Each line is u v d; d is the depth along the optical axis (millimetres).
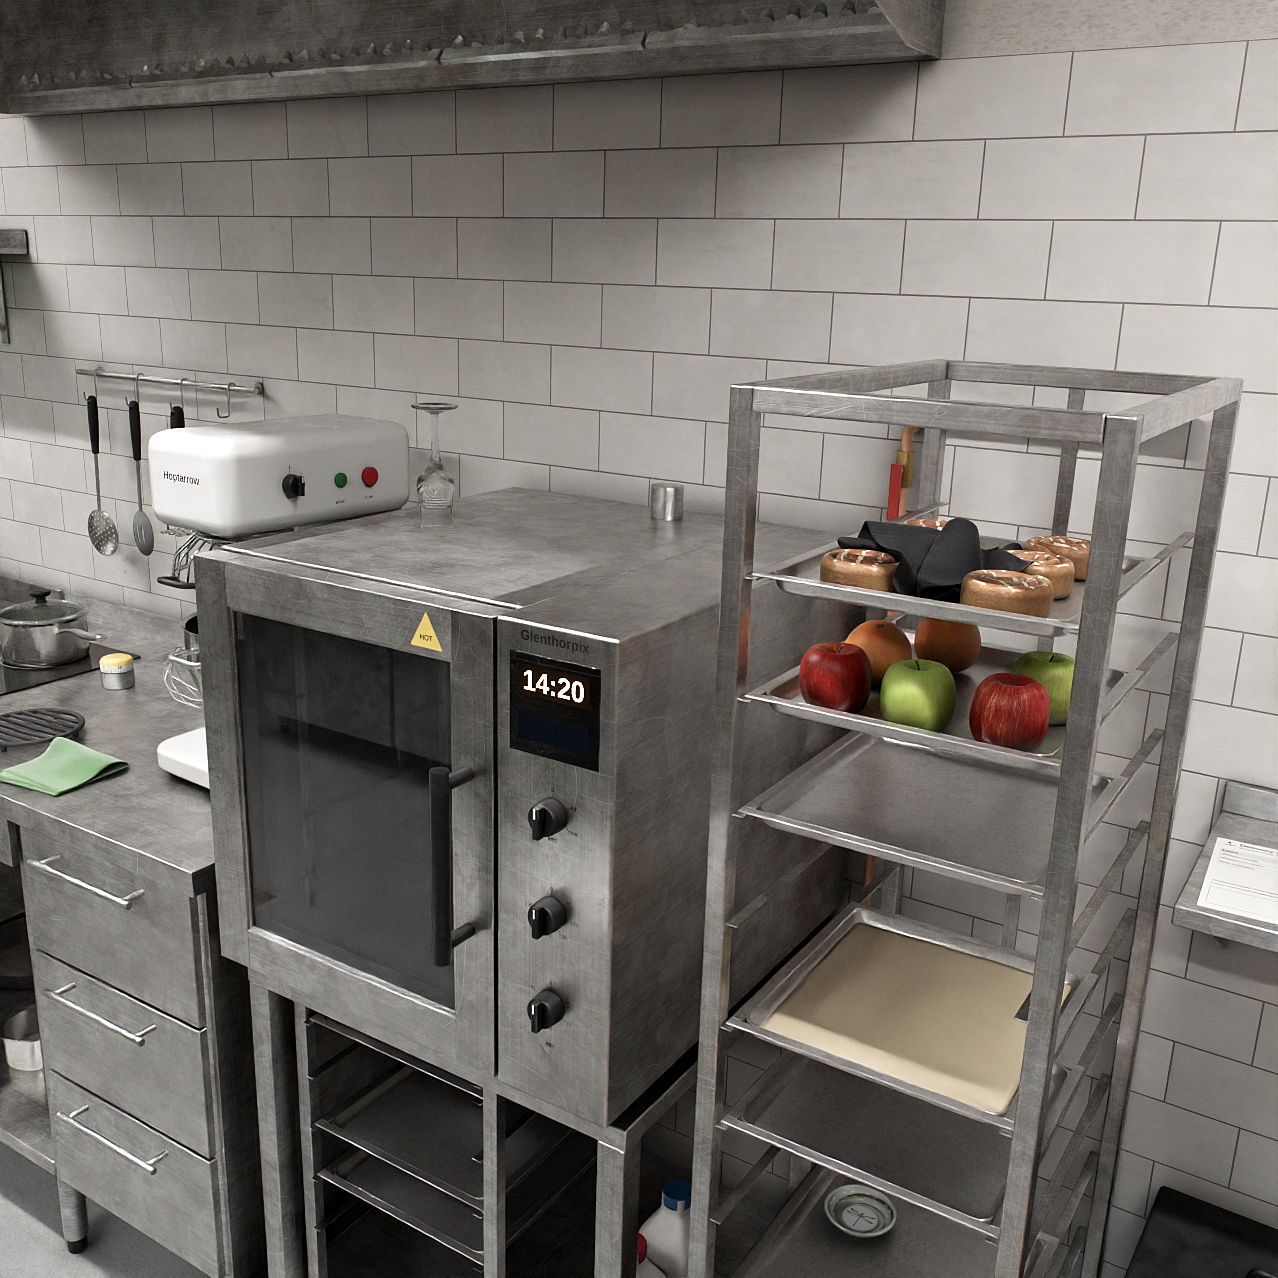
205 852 1835
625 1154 1525
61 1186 2240
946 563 1307
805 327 1856
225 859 1748
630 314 2011
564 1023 1464
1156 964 1783
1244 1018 1733
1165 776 1643
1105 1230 1834
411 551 1674
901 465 1759
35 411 2925
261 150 2363
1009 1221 1278
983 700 1228
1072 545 1369
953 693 1264
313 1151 1921
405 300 2255
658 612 1411
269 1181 1945
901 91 1707
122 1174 2088
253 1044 1888
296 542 1708
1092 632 1102
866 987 1538
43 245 2775
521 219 2083
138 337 2671
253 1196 2011
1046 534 1733
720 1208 1520
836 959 1599
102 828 1902
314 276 2361
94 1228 2344
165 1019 1914
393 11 2079
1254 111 1492
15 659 2611
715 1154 1484
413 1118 1950
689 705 1457
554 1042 1480
